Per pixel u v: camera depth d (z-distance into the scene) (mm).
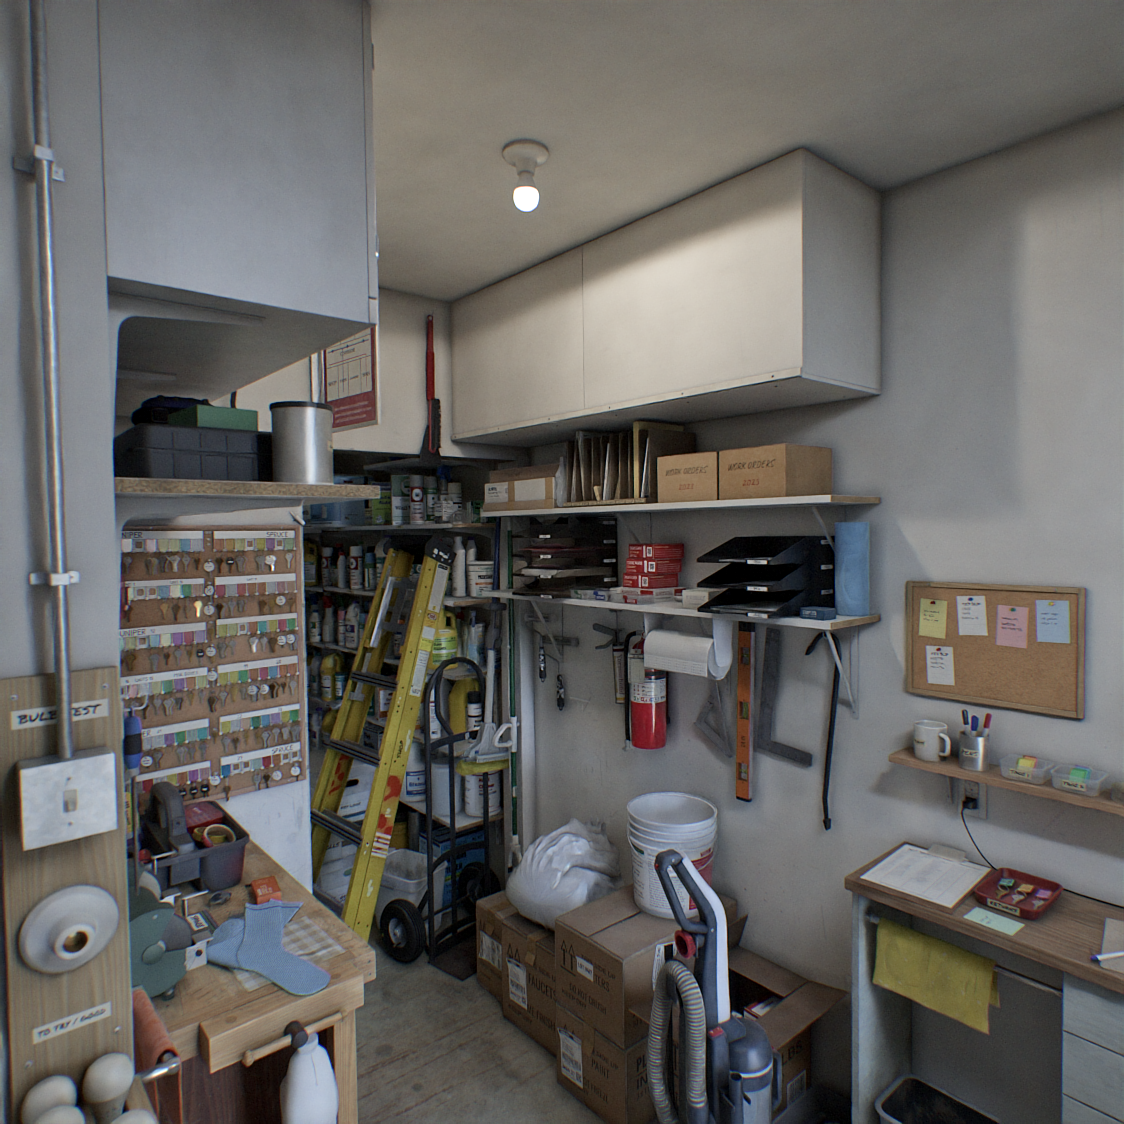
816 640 2274
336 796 3471
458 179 1997
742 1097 1706
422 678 3286
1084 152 1746
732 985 2532
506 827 3461
